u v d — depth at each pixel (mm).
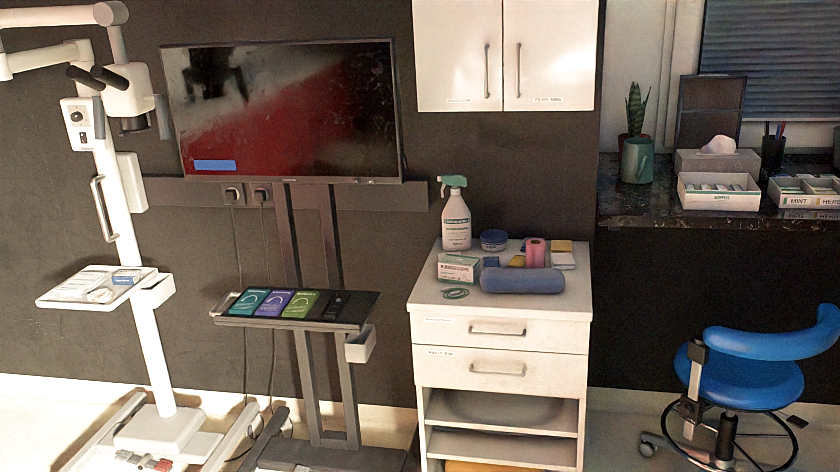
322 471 2245
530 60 1755
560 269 2013
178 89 1841
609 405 2708
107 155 2078
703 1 2228
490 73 1789
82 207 2568
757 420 2591
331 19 2089
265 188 2312
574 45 1718
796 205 1885
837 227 1804
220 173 1918
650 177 2150
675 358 2156
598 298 2534
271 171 1882
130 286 2104
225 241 2495
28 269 2746
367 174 1826
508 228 2244
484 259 2073
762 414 2584
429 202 2233
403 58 2091
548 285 1850
